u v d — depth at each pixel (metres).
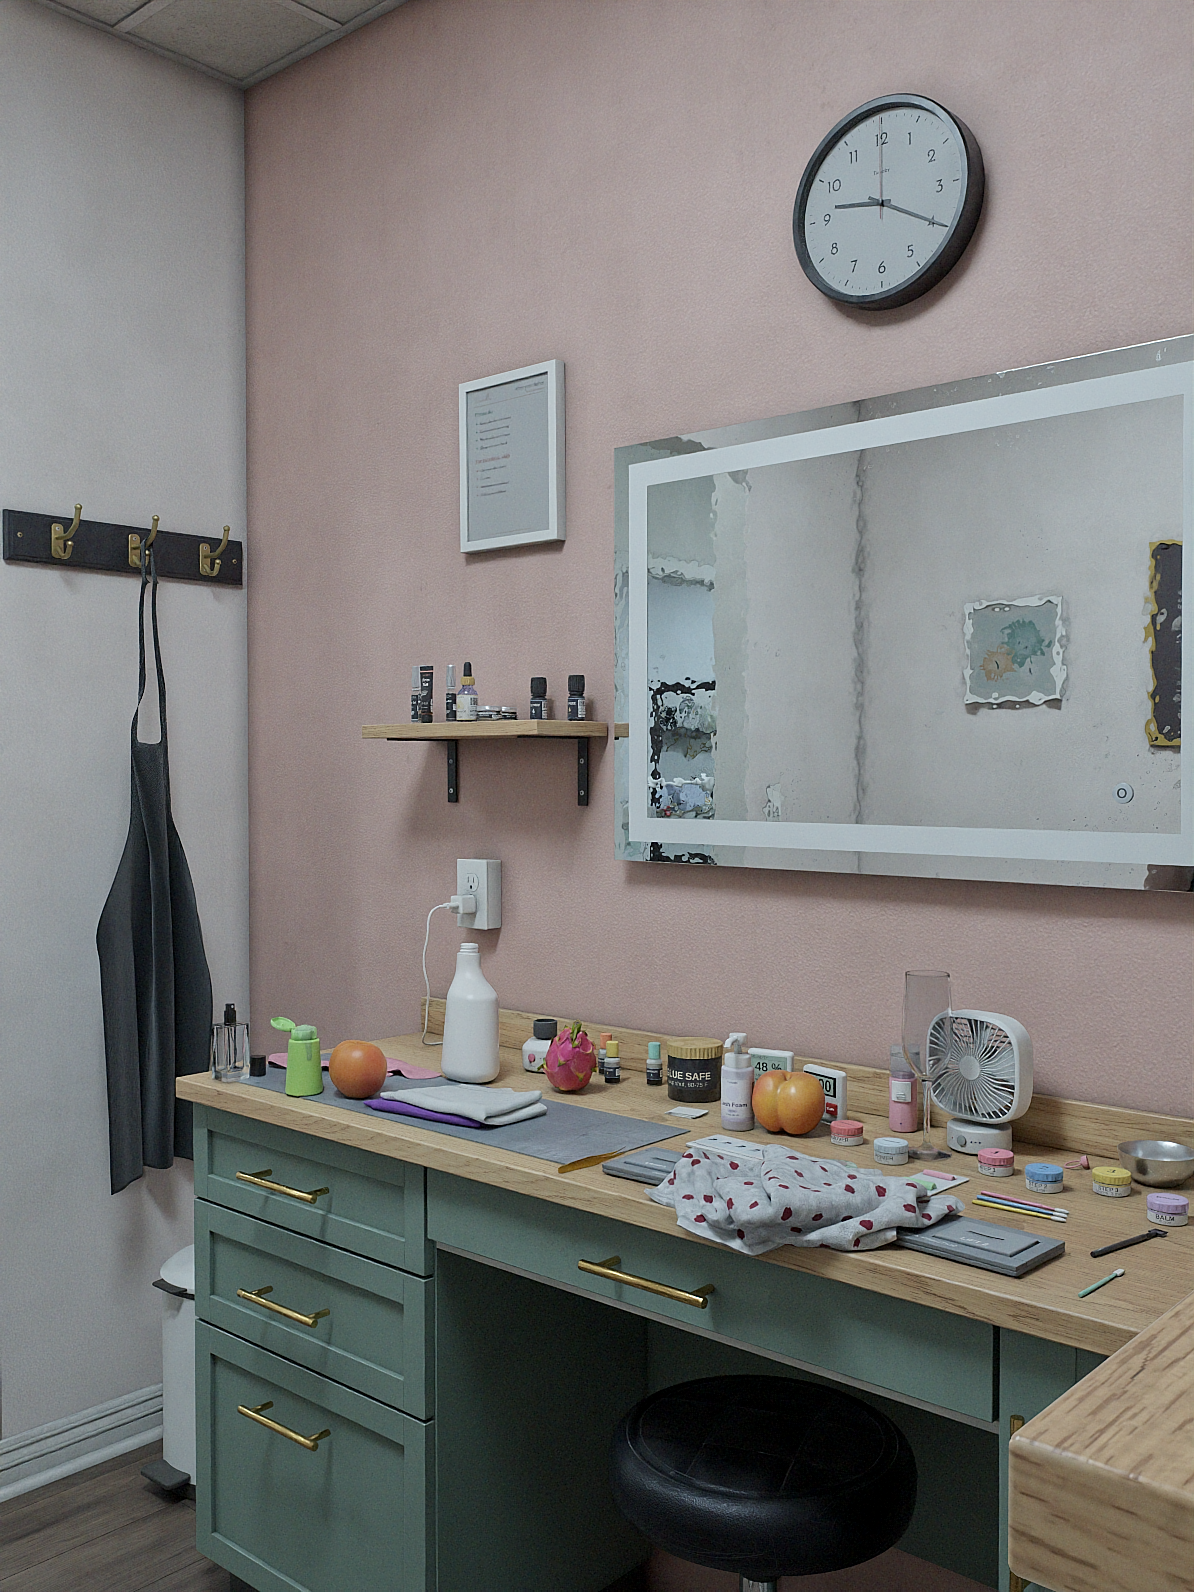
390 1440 1.840
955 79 1.793
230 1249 2.073
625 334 2.160
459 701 2.273
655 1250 1.529
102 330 2.582
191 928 2.649
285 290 2.723
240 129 2.797
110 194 2.591
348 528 2.608
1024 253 1.736
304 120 2.676
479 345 2.372
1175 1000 1.630
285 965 2.756
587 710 2.224
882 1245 1.367
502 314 2.335
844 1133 1.723
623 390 2.165
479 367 2.373
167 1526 2.357
